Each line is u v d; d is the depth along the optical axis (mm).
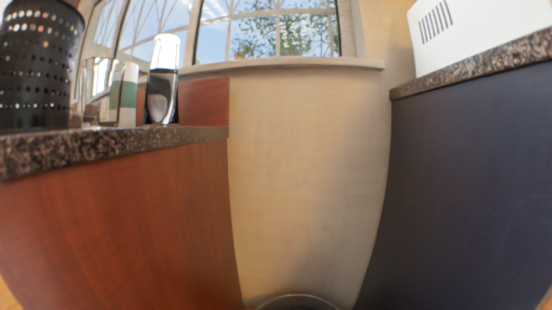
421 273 204
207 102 421
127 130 151
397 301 241
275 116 447
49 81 68
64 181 79
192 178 292
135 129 163
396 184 356
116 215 134
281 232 479
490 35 108
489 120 118
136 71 308
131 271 134
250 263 505
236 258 509
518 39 52
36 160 52
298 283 495
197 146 309
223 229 412
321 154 444
